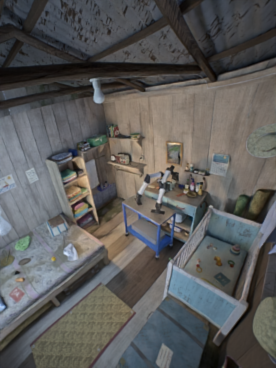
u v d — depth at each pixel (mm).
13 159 2396
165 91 2132
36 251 2419
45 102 2460
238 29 1189
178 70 1251
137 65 942
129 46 1437
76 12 1110
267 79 1428
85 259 2202
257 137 1658
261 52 1406
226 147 1939
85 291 2288
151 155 2930
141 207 2505
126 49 1496
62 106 2648
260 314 514
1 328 1609
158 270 2364
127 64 892
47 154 2748
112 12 1077
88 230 3429
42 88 2356
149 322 1486
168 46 1362
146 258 2595
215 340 1499
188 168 2422
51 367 1584
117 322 1847
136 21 1136
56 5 1058
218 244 2025
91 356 1601
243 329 1061
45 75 631
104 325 1841
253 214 1913
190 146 2309
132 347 1341
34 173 2687
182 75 1912
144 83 2372
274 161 1657
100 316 1943
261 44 1321
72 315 2004
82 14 1103
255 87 1524
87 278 2433
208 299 1324
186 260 1989
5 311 1664
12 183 2487
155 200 2738
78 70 714
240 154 1853
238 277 1673
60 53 1446
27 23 1175
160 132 2575
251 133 1681
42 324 1950
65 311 2065
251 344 865
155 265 2449
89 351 1639
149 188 2802
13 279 2027
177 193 2527
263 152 1674
